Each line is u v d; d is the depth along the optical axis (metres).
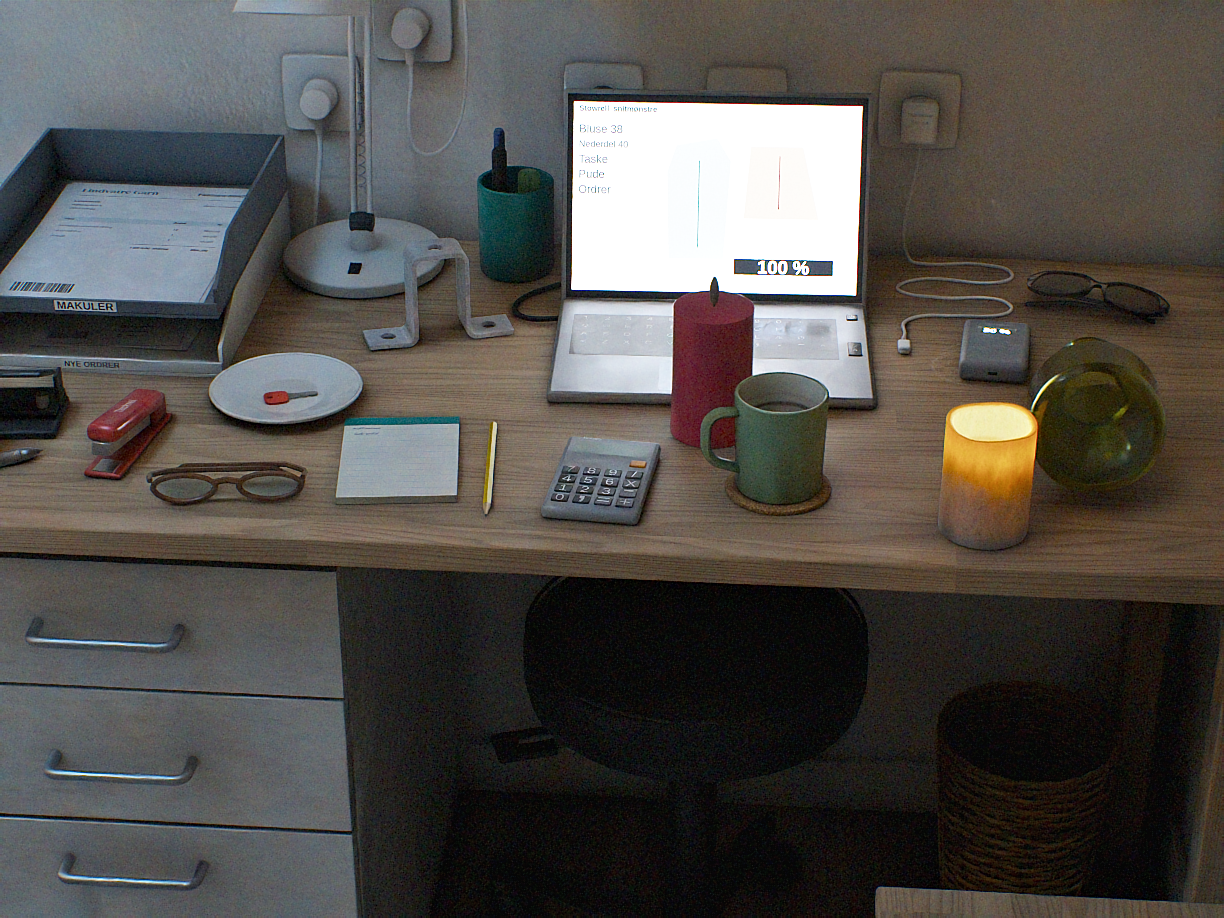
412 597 2.502
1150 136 2.480
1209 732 2.132
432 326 2.391
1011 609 2.767
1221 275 2.503
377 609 2.285
